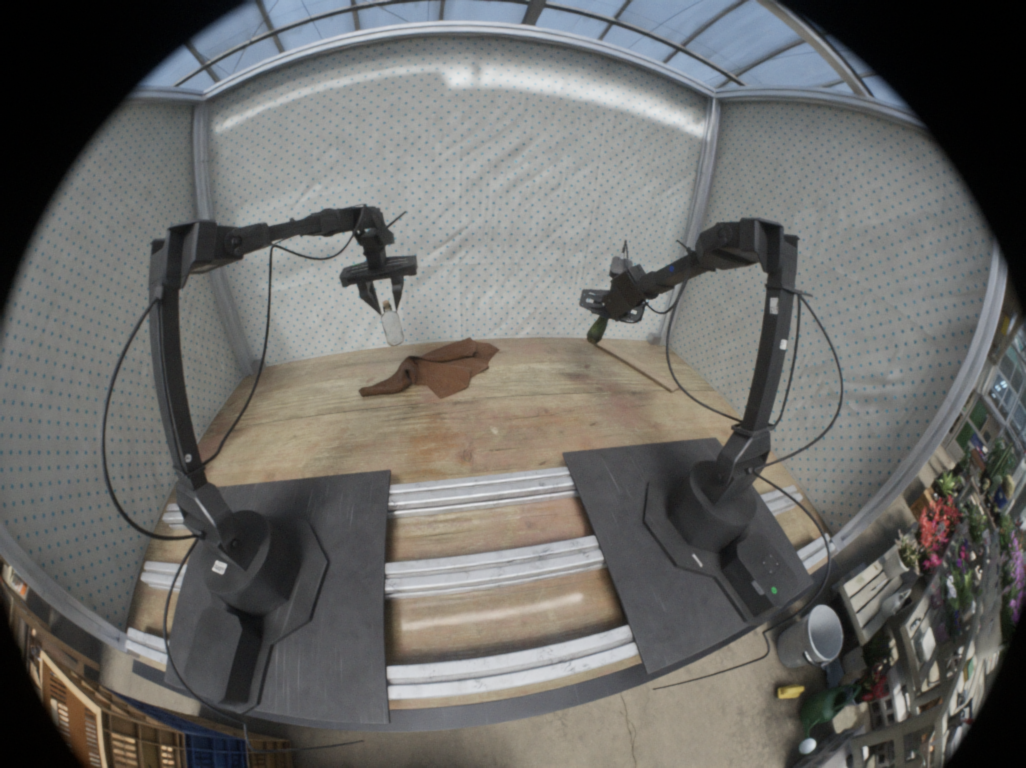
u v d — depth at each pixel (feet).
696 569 1.268
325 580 1.164
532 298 2.957
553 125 1.696
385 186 1.886
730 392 2.634
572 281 2.881
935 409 0.674
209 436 1.946
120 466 0.976
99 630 0.464
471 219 2.278
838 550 1.358
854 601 2.438
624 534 1.436
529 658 1.042
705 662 3.066
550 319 3.165
